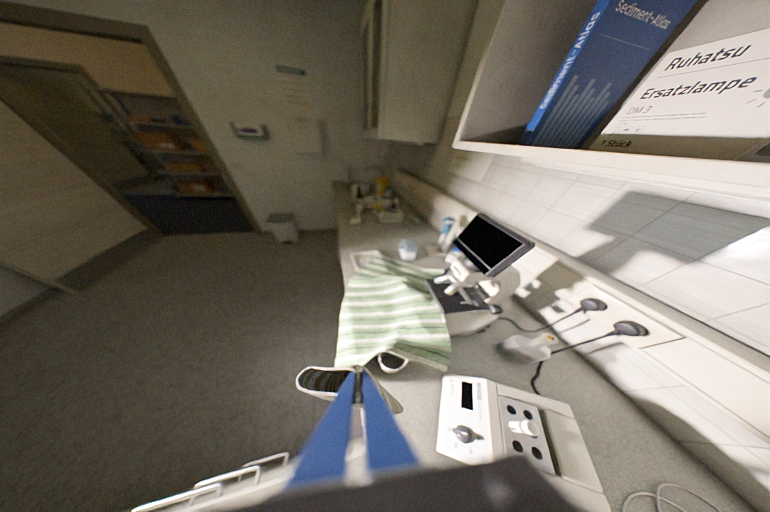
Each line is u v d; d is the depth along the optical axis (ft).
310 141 5.696
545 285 1.751
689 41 1.009
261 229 8.074
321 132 5.876
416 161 4.401
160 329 4.221
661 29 0.993
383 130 3.075
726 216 0.982
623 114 0.815
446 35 2.407
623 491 1.037
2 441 2.654
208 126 5.216
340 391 0.355
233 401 3.216
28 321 4.167
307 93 5.126
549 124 1.253
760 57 0.542
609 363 1.519
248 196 6.898
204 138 5.367
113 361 3.609
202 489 1.083
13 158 4.178
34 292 4.536
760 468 0.985
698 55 0.635
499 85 1.237
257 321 4.564
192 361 3.706
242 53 4.379
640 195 1.248
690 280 1.110
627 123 0.805
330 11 4.193
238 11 3.949
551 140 1.347
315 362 3.849
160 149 9.209
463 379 1.312
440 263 2.837
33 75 8.639
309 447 0.221
